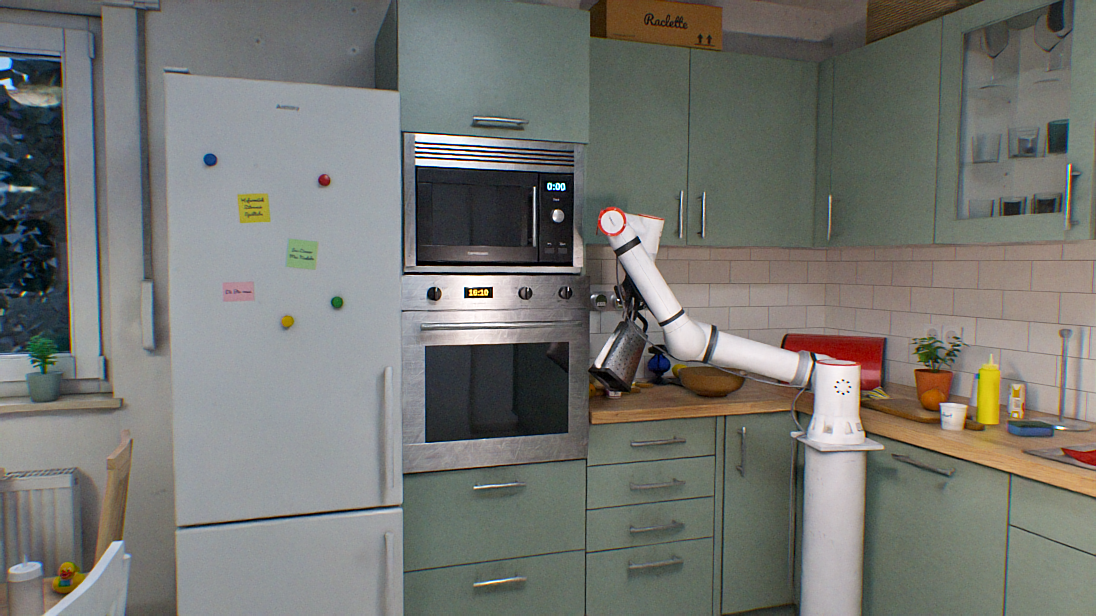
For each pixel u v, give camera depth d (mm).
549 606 2425
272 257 2001
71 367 2542
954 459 2066
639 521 2513
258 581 2040
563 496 2418
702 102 2766
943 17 2371
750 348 2193
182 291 1935
